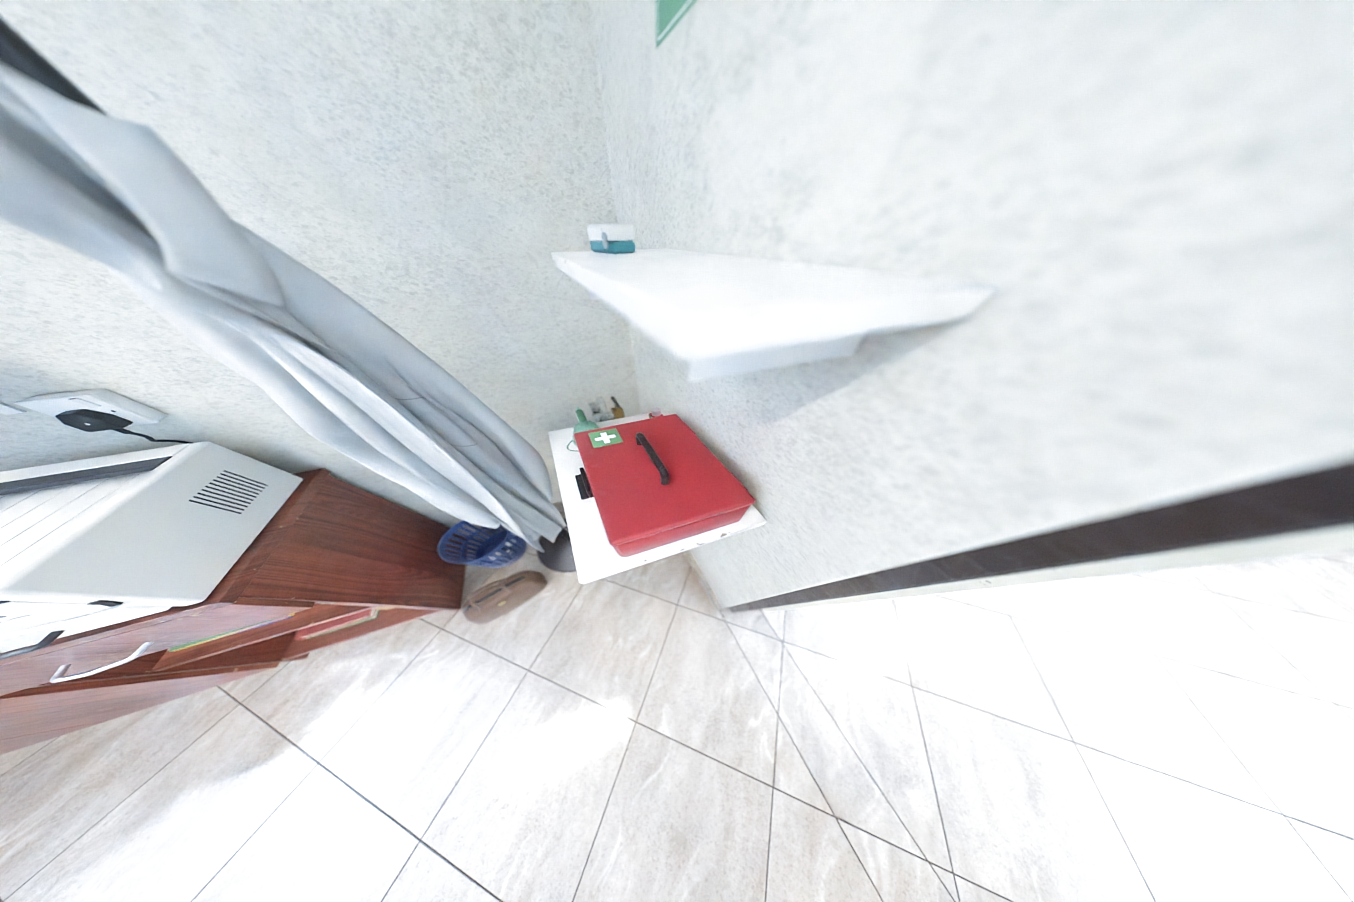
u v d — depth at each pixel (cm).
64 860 63.2
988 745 75.7
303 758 75.1
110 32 26.8
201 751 76.3
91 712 68.1
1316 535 15.3
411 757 75.0
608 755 74.9
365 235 43.0
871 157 15.1
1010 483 14.9
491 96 36.5
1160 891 58.9
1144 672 87.6
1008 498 15.2
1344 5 6.4
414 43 32.0
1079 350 11.4
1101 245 10.1
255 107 32.1
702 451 41.7
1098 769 72.1
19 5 24.9
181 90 30.0
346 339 31.2
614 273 17.1
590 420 93.7
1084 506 12.8
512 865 62.1
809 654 92.2
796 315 9.8
